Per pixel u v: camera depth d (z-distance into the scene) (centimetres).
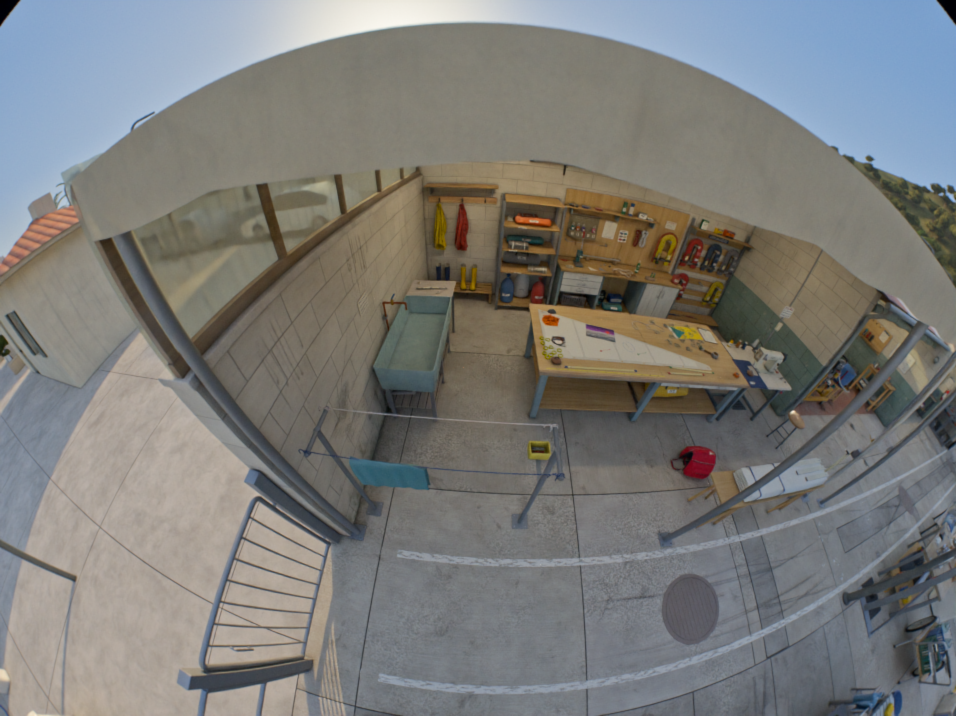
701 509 239.5
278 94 26.2
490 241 445.2
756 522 219.7
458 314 464.2
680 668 137.3
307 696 121.6
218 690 60.7
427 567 209.6
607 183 360.3
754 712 86.6
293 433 147.7
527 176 366.9
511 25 21.4
